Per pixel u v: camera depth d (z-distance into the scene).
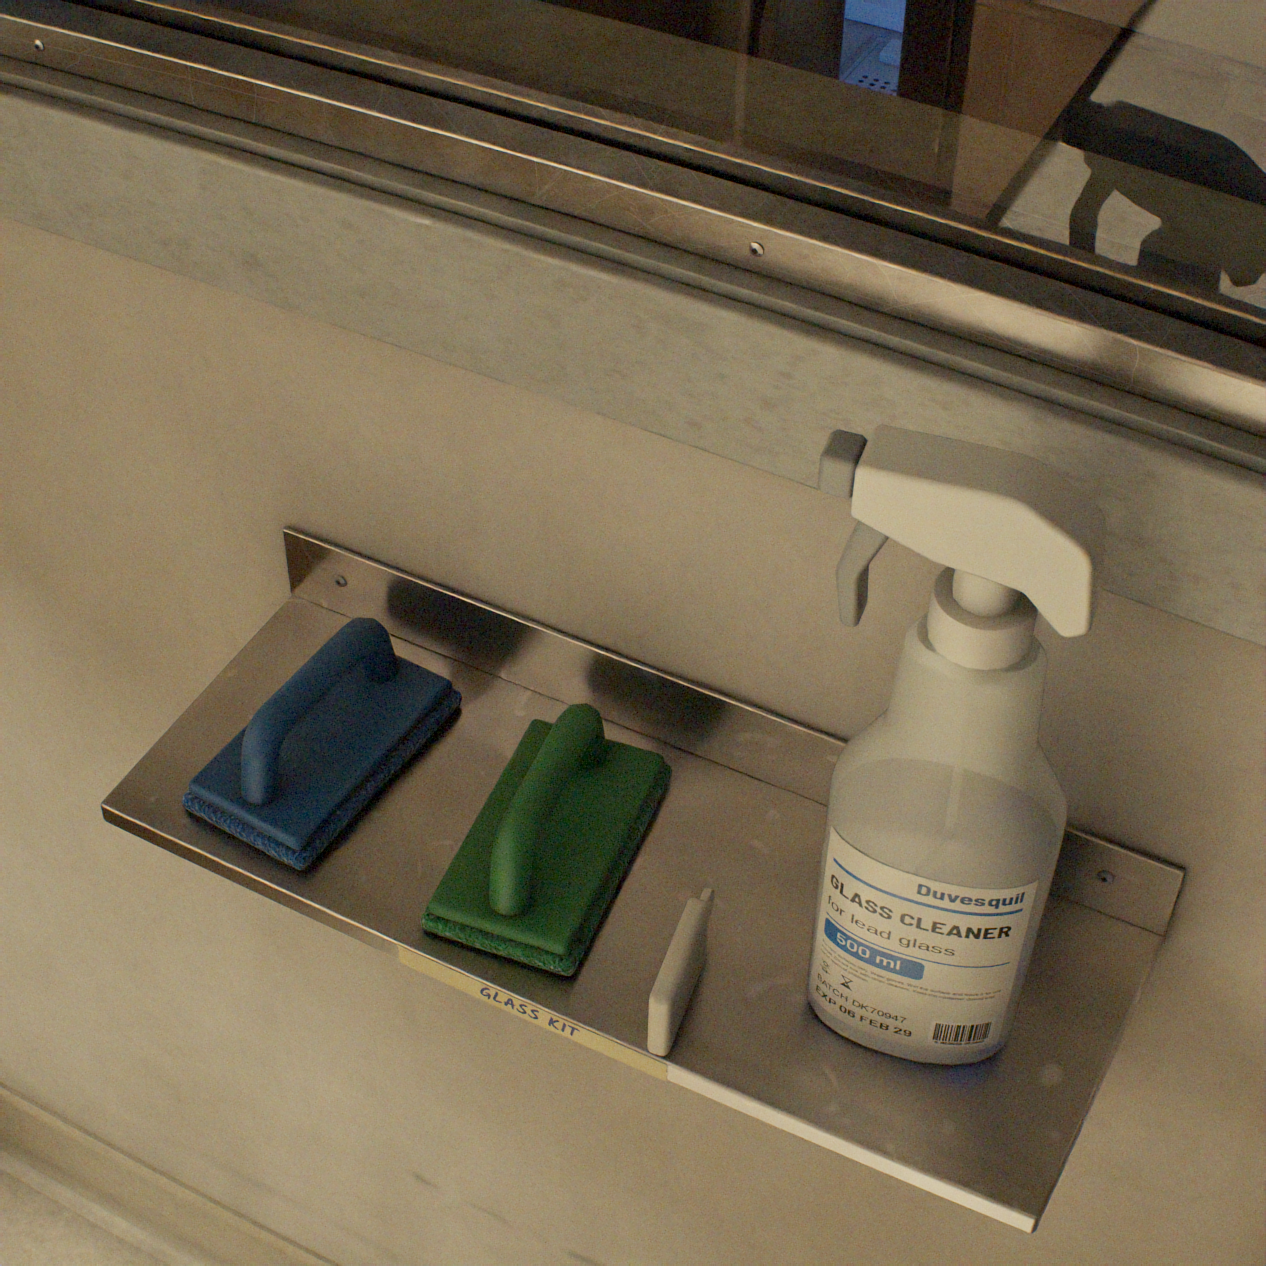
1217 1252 0.959
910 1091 0.780
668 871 0.854
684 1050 0.791
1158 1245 0.976
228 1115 1.371
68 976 1.355
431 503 0.885
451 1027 1.152
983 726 0.676
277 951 1.193
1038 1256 1.029
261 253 0.821
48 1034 1.434
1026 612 0.653
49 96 0.833
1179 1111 0.906
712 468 0.797
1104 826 0.818
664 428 0.779
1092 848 0.823
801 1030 0.799
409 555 0.913
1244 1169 0.910
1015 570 0.633
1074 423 0.692
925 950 0.740
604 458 0.821
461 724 0.910
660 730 0.901
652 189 0.739
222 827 0.858
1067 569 0.626
